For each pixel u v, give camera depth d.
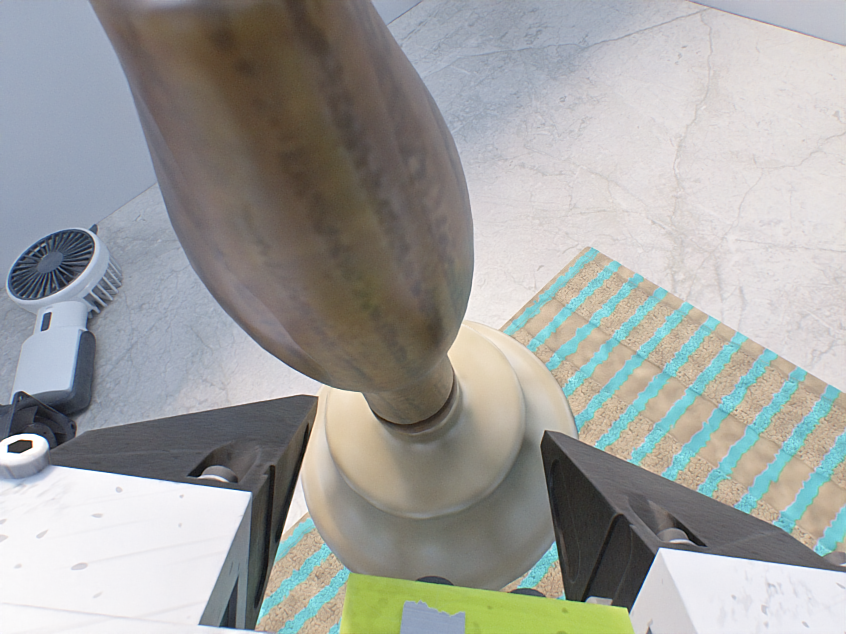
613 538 0.100
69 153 0.526
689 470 0.344
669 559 0.081
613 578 0.098
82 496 0.074
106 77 0.514
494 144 0.538
